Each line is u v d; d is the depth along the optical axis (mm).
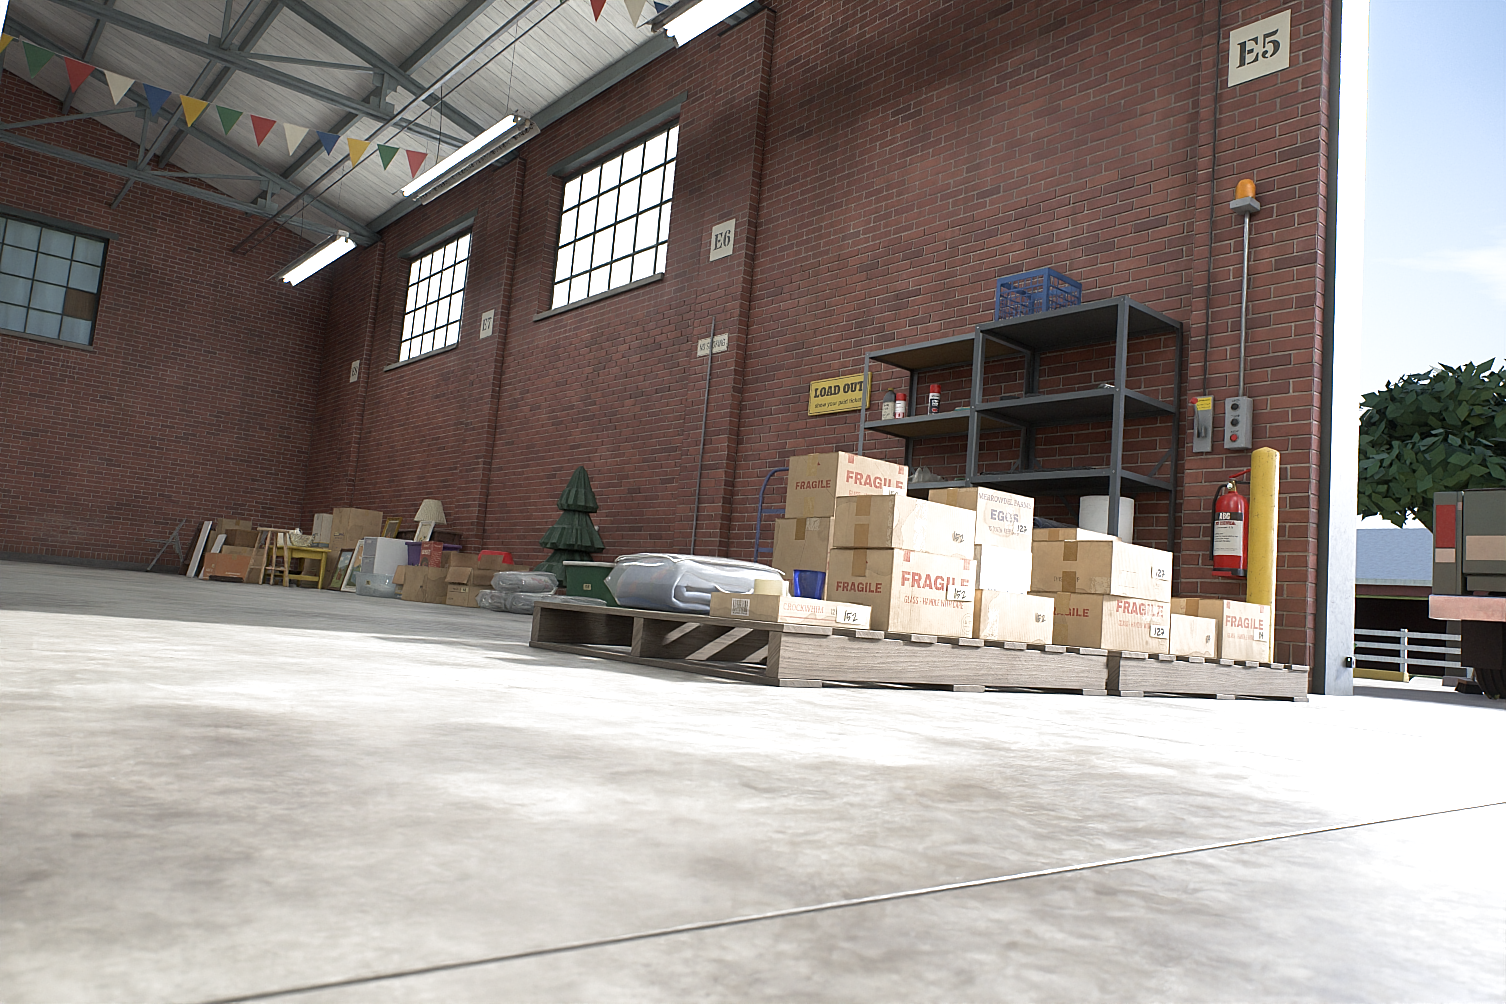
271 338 16372
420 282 14397
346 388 15405
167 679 1263
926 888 564
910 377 6813
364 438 14792
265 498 16246
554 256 11353
